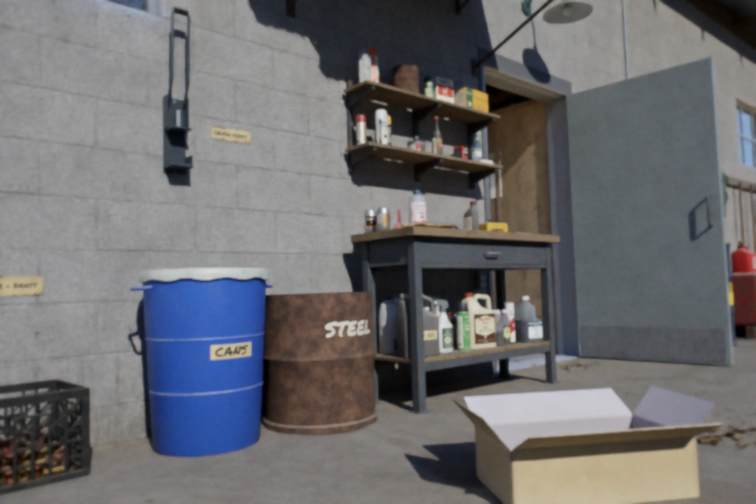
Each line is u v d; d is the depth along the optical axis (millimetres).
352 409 2467
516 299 5160
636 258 4307
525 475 1499
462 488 1696
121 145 2450
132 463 2053
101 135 2401
